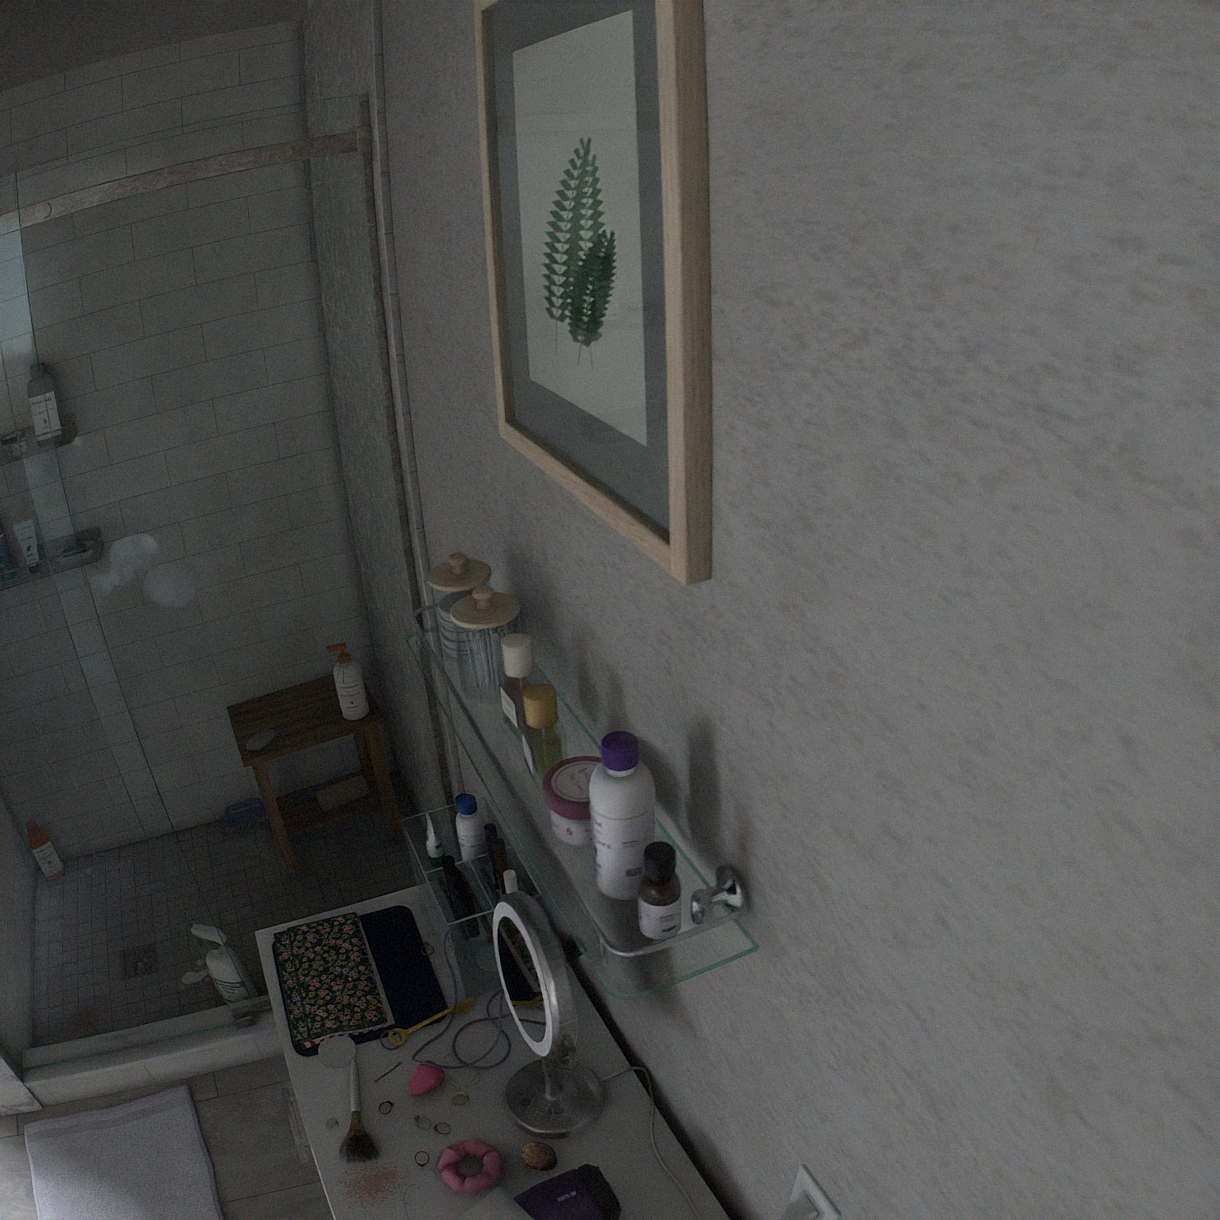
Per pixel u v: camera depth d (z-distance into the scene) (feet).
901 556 1.489
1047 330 1.063
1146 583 1.027
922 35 1.046
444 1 2.796
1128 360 0.956
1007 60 0.935
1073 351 1.034
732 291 1.730
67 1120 5.581
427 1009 4.080
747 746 2.181
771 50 1.359
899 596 1.521
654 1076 3.704
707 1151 3.305
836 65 1.233
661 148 1.666
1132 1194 1.170
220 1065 6.280
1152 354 0.918
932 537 1.404
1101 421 1.027
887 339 1.366
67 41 4.898
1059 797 1.260
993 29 0.929
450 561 3.388
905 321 1.314
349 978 4.193
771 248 1.569
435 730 6.005
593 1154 3.399
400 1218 3.095
